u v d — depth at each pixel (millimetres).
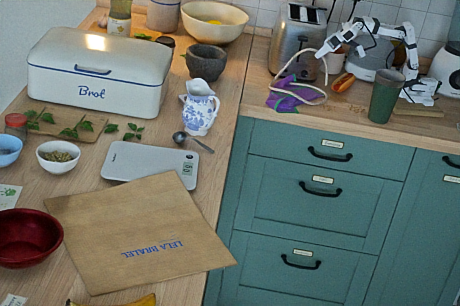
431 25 2486
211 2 2477
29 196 1469
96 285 1260
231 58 2318
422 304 2382
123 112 1836
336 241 2274
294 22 2159
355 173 2141
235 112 1971
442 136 2050
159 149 1690
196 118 1774
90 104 1832
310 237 2275
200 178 1638
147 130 1799
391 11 2474
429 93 2197
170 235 1420
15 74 2748
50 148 1588
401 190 2163
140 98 1811
